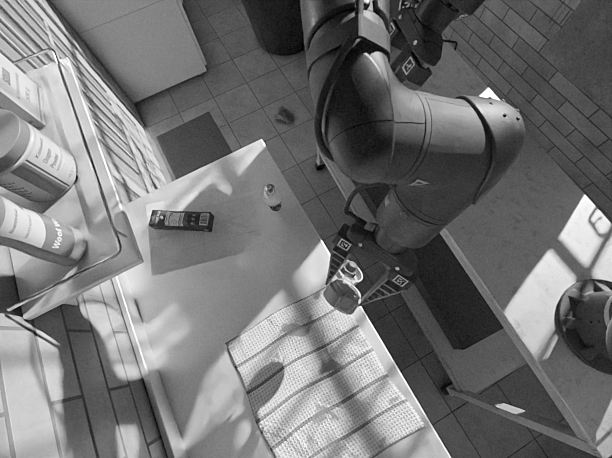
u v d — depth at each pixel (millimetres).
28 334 466
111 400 557
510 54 1466
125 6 1606
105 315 662
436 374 1456
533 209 804
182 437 672
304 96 2058
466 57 1694
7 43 897
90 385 529
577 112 1324
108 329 649
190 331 747
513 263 760
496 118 275
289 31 1987
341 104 249
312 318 742
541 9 1261
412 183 290
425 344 1503
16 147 442
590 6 727
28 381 429
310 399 683
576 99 1303
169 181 1884
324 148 292
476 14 1523
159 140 1988
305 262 791
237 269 794
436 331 1316
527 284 741
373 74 238
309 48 272
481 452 1344
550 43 841
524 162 852
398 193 364
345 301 514
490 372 1253
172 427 659
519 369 1446
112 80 1841
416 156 257
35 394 429
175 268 802
